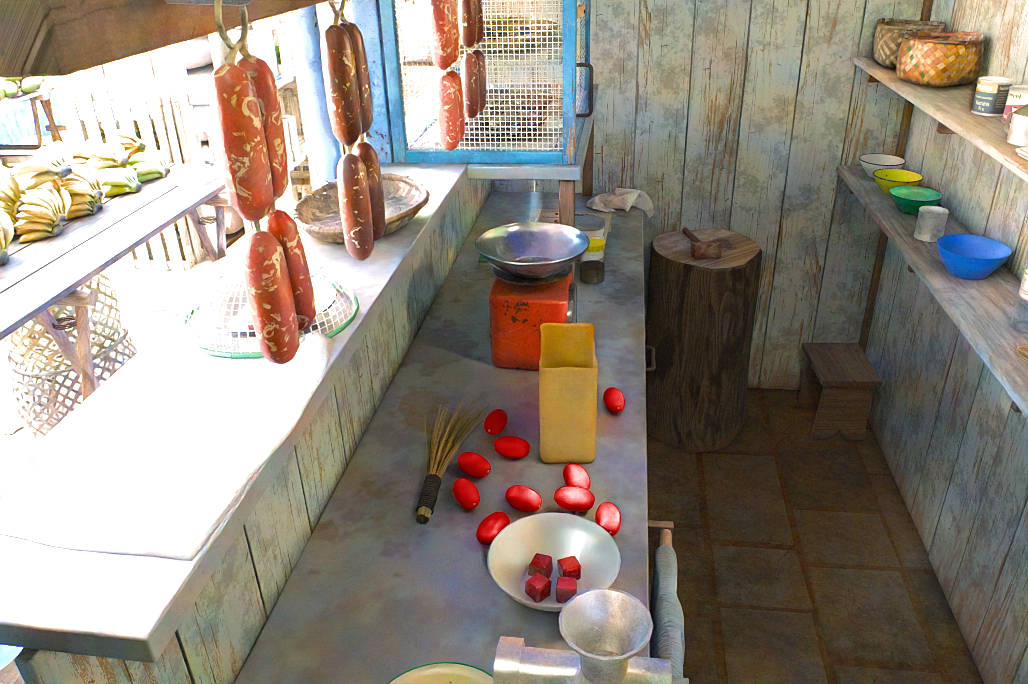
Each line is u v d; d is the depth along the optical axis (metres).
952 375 2.344
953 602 2.261
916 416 2.616
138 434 0.883
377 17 1.704
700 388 2.875
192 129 4.294
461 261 2.308
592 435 1.411
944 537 2.349
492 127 1.905
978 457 2.149
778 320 3.219
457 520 1.314
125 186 2.997
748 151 2.921
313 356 1.020
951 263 1.946
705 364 2.832
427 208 1.553
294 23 1.651
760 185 2.974
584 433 1.407
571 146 1.776
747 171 2.956
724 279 2.681
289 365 1.011
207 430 0.887
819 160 2.901
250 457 0.839
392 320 1.714
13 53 0.422
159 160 3.218
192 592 0.693
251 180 0.529
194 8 0.549
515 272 1.623
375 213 0.807
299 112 5.325
